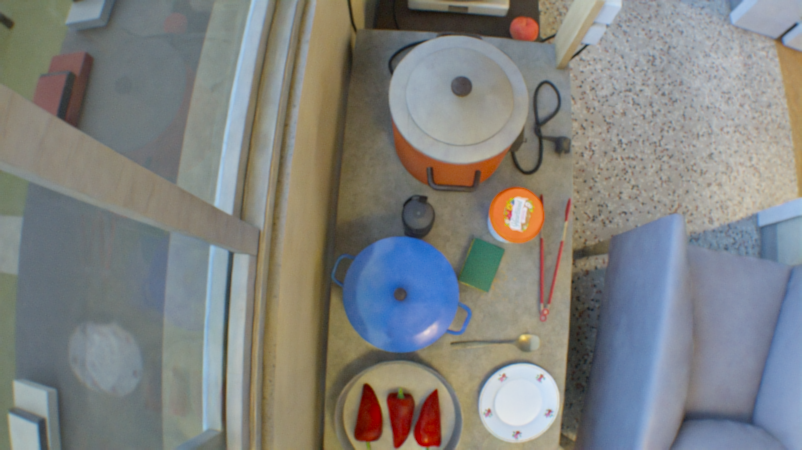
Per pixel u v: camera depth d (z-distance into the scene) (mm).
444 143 923
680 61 1918
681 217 1084
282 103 787
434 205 1184
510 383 1125
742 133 1881
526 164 1201
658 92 1894
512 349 1142
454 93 895
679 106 1888
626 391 1145
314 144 969
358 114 1211
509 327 1149
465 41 954
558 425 1118
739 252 1810
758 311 1289
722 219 1827
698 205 1832
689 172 1850
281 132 799
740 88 1911
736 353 1258
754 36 1956
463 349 1141
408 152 1005
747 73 1924
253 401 719
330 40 1022
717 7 1969
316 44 894
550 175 1198
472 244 1140
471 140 919
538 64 1237
